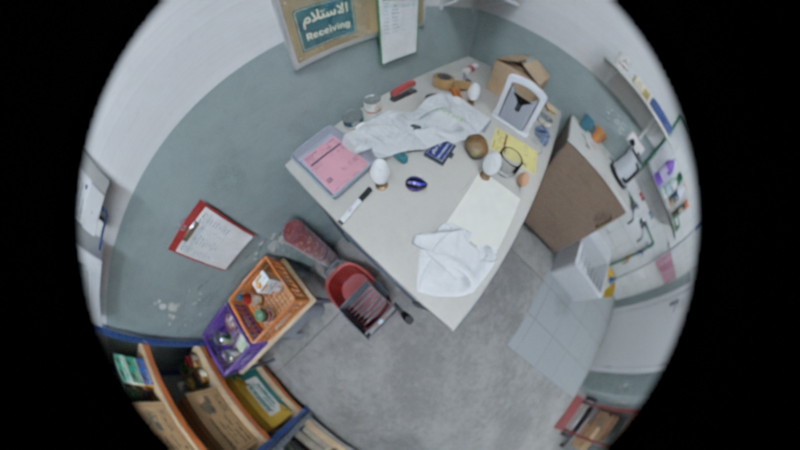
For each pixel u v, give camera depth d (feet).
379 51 1.892
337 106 2.128
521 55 2.217
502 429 2.452
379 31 1.545
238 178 1.668
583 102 2.011
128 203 0.536
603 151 2.047
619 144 1.713
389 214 1.795
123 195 0.455
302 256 3.793
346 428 2.827
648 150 0.977
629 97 0.886
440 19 1.968
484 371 3.310
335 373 3.460
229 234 1.885
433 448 2.471
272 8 0.719
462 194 1.852
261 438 1.315
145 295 0.882
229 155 1.423
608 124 1.745
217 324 2.335
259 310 2.433
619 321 2.508
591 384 1.974
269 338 2.514
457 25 2.279
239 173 1.645
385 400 3.184
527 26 1.768
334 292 3.707
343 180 1.932
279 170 2.094
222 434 0.804
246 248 2.345
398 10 1.409
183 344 1.557
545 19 1.337
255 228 2.302
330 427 2.815
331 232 4.155
